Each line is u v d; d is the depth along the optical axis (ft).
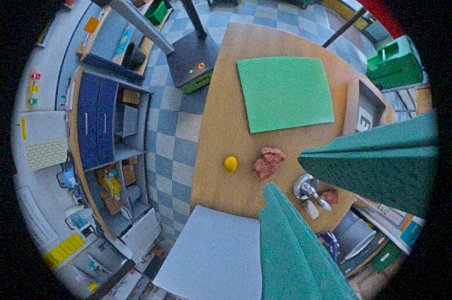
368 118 0.453
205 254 0.431
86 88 1.028
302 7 1.637
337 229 1.880
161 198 4.297
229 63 0.636
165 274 0.249
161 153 3.799
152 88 3.389
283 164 0.708
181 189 3.959
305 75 0.537
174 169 3.827
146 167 4.091
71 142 1.050
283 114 0.619
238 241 0.564
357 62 1.763
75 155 1.053
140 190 4.147
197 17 1.367
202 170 0.808
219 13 2.417
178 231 4.679
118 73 2.544
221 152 0.760
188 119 3.392
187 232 0.559
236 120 0.705
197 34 1.944
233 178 0.782
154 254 5.374
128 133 3.117
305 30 2.064
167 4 2.042
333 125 0.588
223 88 0.678
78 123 1.062
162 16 2.331
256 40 0.566
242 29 0.557
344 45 1.747
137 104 3.324
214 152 0.767
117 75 2.581
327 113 0.556
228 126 0.720
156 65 3.192
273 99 0.612
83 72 0.802
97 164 1.712
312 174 0.188
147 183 4.281
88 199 1.351
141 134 3.512
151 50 3.085
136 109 3.236
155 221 4.246
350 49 1.698
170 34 2.845
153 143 3.786
